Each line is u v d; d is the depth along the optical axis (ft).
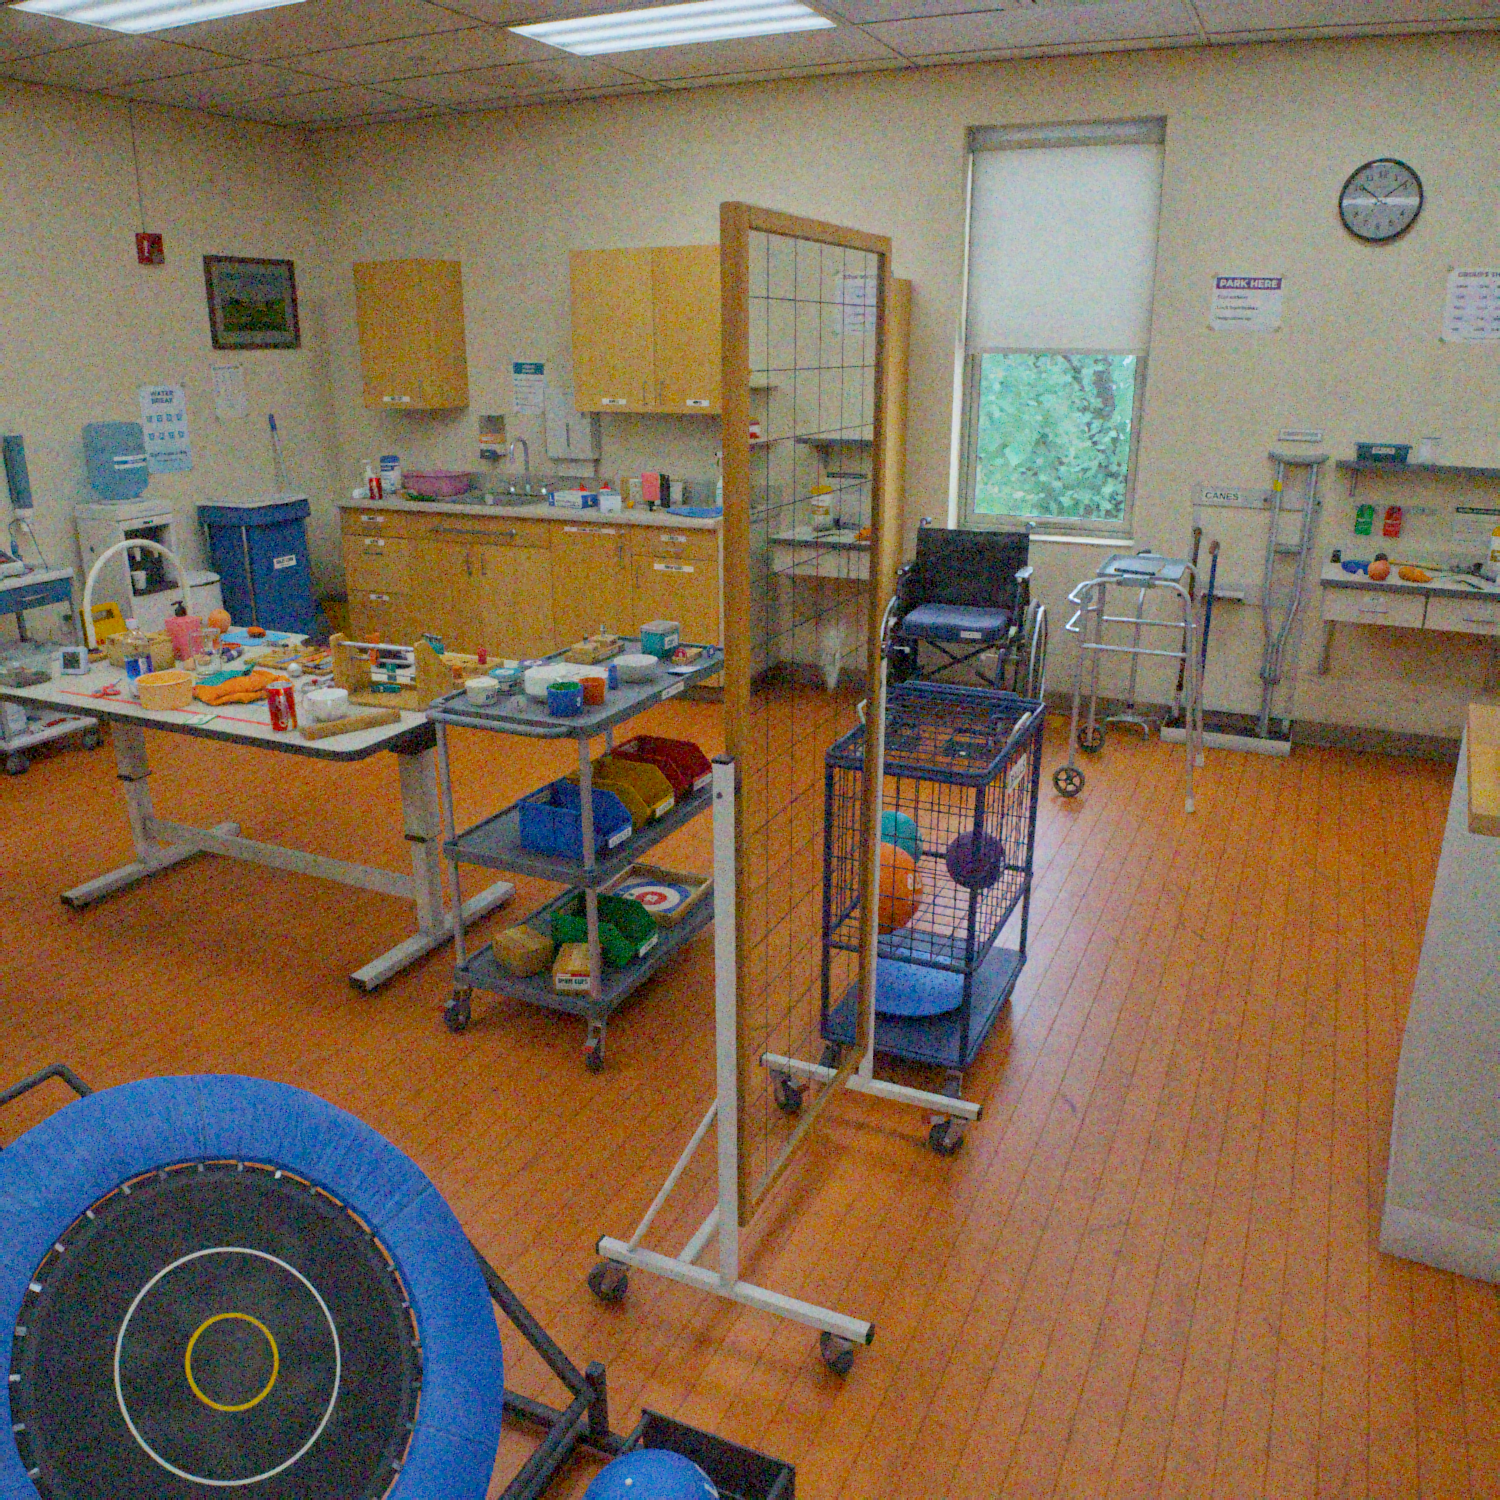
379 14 14.145
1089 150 16.925
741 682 5.904
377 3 13.674
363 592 21.837
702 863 13.631
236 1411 4.889
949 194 17.552
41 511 18.163
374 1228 5.747
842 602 7.086
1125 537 18.411
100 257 18.420
